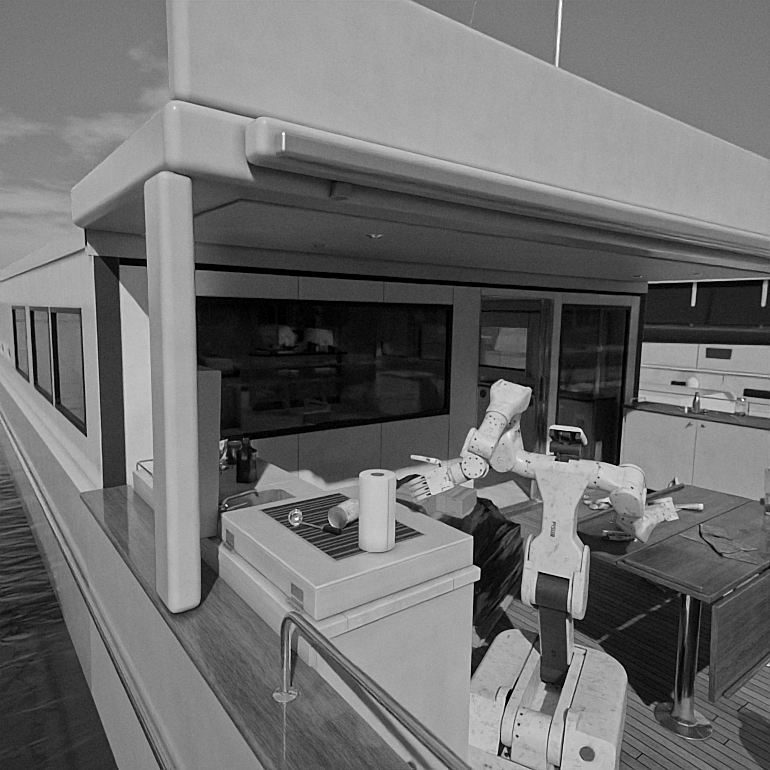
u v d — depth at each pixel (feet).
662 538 8.553
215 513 6.680
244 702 4.438
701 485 16.802
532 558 6.966
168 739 6.121
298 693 4.547
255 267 10.848
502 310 24.259
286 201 6.351
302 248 10.689
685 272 14.910
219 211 6.868
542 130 8.310
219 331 38.348
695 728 7.909
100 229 9.023
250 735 4.117
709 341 28.900
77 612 10.934
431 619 5.744
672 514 8.031
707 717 8.197
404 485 12.082
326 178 5.920
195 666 5.002
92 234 9.123
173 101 5.093
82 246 9.403
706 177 11.451
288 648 4.453
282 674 4.468
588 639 10.027
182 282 5.304
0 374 26.158
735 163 12.142
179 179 5.201
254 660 4.960
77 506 10.127
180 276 5.288
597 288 17.838
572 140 8.756
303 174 5.872
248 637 5.302
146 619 6.638
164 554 5.650
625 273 15.508
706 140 11.282
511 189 6.970
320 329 34.884
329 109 6.161
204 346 37.833
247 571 5.910
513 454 7.016
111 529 7.825
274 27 5.697
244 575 5.914
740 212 12.550
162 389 5.403
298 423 28.608
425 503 11.122
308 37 5.929
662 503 7.938
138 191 6.107
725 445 16.221
